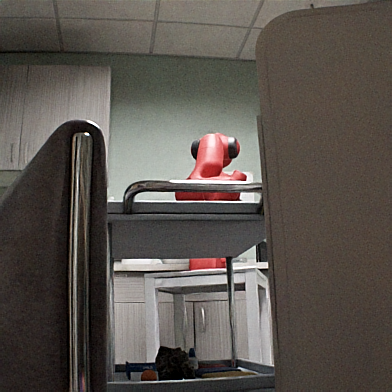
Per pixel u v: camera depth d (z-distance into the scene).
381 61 0.386
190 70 3.199
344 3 2.669
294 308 0.348
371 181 0.361
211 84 3.196
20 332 0.240
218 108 3.152
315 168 0.373
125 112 3.030
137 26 2.854
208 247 1.204
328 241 0.356
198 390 0.815
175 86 3.145
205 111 3.129
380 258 0.345
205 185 0.850
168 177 2.957
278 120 0.390
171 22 2.842
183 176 2.976
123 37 2.961
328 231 0.358
